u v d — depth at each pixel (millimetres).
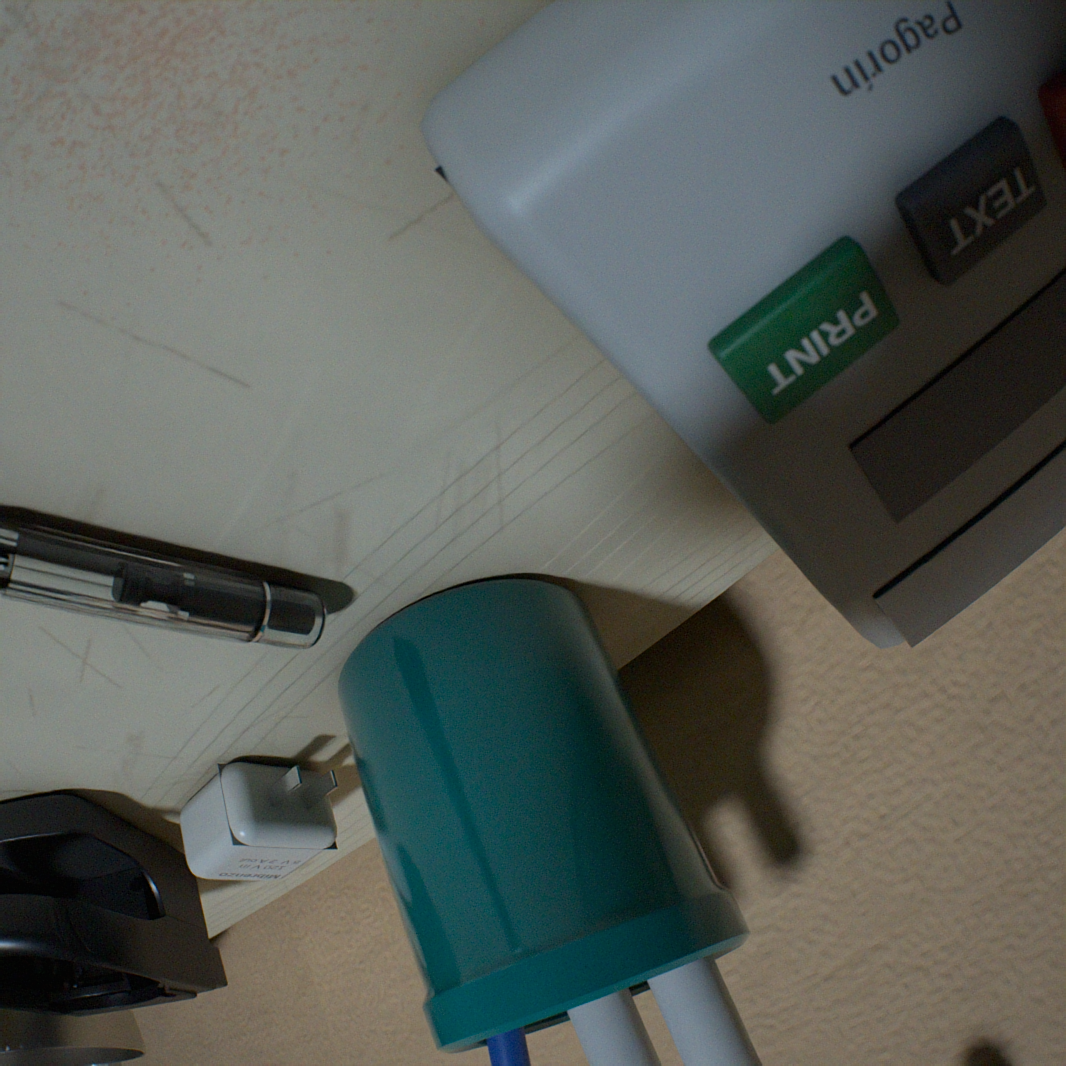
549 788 160
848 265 88
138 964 191
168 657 176
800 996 210
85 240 96
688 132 77
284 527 158
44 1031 246
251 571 164
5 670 157
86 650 163
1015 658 204
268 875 231
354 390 138
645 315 92
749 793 246
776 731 248
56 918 178
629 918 141
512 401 154
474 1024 136
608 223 83
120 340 112
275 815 215
